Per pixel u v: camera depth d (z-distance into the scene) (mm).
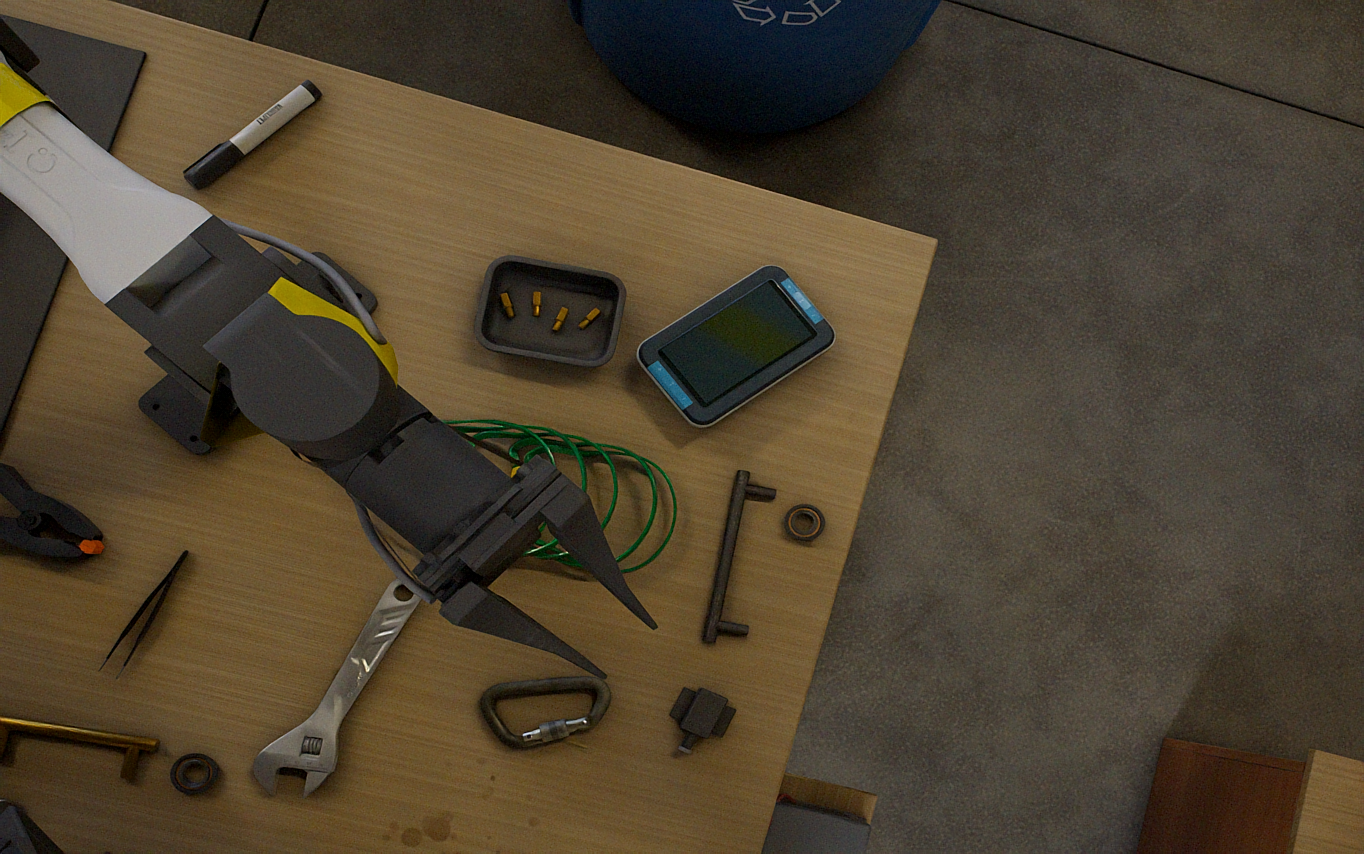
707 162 1942
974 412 1945
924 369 1943
